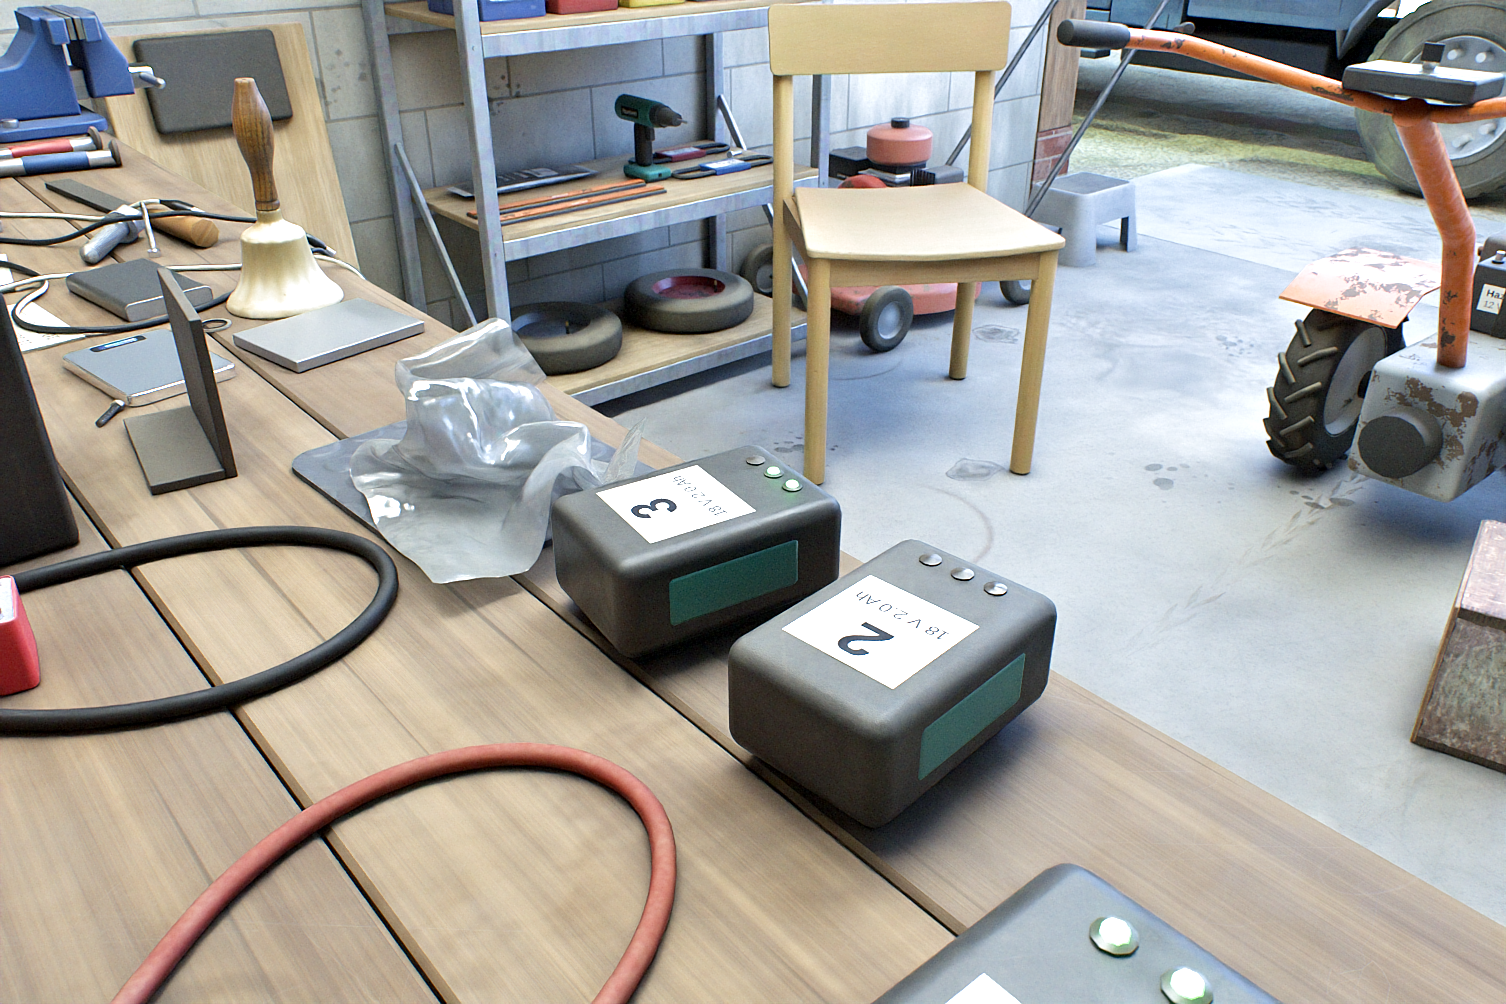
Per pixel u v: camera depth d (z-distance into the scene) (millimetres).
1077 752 451
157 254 995
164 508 619
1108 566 2273
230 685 474
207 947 372
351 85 2607
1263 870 400
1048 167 4282
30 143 1375
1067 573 2251
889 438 2767
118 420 714
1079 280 3771
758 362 3177
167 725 466
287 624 526
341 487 630
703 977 362
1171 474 2606
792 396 2980
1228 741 1829
